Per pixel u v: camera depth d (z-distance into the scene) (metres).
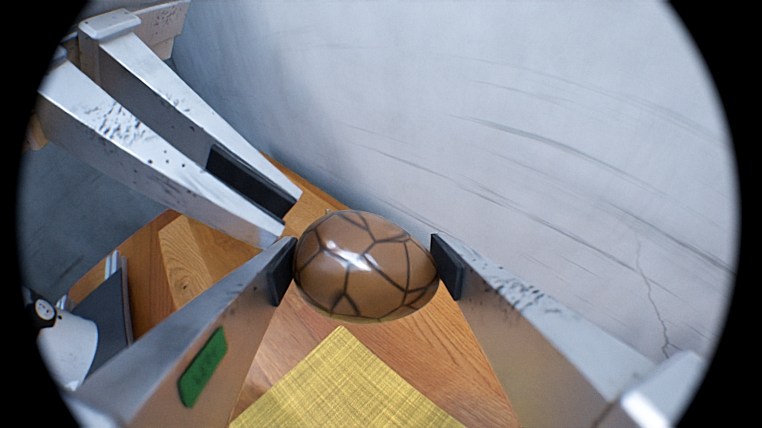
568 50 0.132
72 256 1.219
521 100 0.186
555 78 0.153
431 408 0.236
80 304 0.302
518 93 0.184
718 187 0.087
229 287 0.052
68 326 0.208
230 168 0.067
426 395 0.249
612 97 0.128
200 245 0.460
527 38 0.149
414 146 0.318
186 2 0.068
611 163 0.154
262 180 0.070
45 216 0.960
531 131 0.196
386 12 0.216
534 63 0.158
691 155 0.097
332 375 0.274
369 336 0.310
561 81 0.151
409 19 0.206
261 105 0.597
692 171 0.101
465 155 0.269
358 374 0.273
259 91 0.555
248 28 0.411
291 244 0.090
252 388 0.263
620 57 0.107
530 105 0.183
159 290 0.381
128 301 0.360
